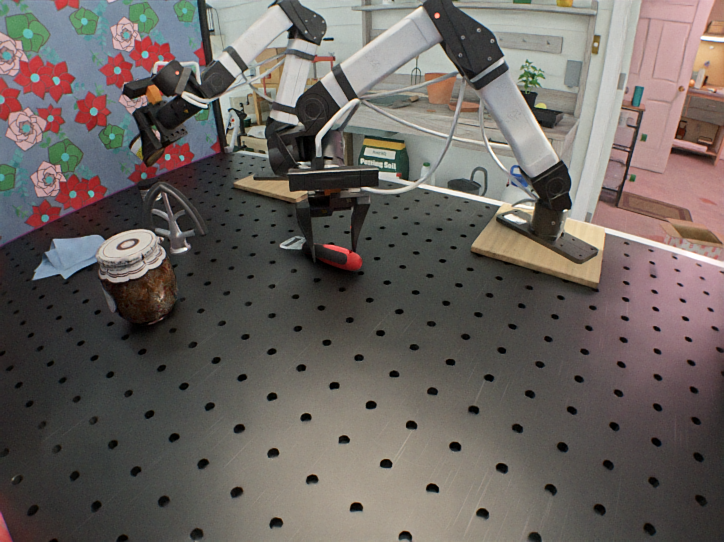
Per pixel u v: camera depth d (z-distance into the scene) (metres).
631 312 0.515
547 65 1.689
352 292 0.580
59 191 0.855
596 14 1.405
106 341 0.494
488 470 0.337
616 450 0.338
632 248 0.669
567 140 1.493
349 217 0.797
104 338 0.499
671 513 0.274
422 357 0.465
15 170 0.744
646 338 0.468
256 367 0.457
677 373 0.411
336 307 0.551
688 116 3.915
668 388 0.394
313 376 0.444
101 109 0.882
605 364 0.436
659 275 0.591
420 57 2.054
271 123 0.905
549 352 0.461
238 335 0.505
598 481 0.313
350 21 2.180
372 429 0.382
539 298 0.553
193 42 1.038
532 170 0.585
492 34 0.467
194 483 0.330
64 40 0.738
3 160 0.713
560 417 0.380
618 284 0.575
